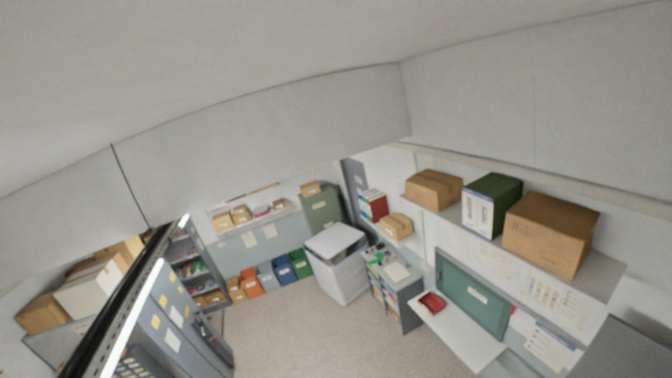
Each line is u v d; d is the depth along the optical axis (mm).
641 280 563
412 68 1550
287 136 1502
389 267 2713
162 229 1428
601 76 562
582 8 456
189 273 3530
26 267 948
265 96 1385
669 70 368
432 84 1439
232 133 1368
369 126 1696
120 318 620
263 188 3720
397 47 985
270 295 4006
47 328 1123
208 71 554
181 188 1323
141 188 1219
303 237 4495
